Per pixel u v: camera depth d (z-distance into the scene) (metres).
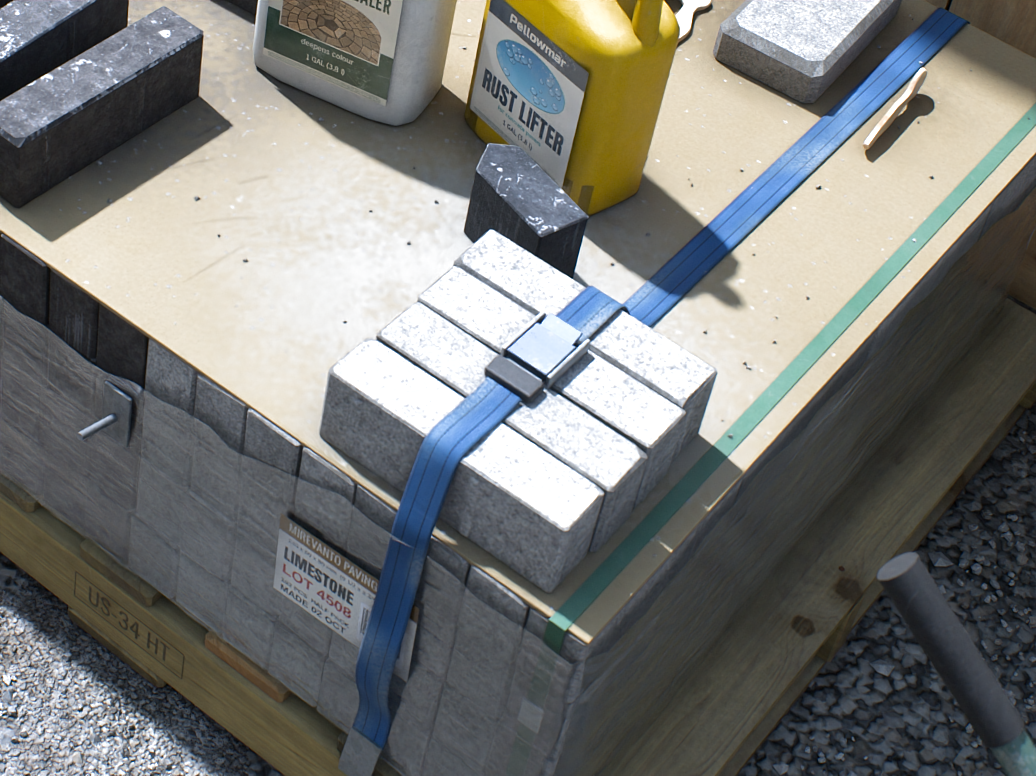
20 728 2.130
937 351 2.371
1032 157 2.265
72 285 1.967
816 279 2.084
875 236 2.140
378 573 1.874
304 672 2.019
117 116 2.073
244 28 2.262
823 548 2.258
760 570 2.170
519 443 1.776
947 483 2.348
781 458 1.986
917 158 2.238
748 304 2.047
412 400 1.797
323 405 1.841
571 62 2.012
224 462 1.951
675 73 2.294
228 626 2.066
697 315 2.028
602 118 2.026
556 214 1.988
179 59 2.109
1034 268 2.654
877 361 2.124
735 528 1.974
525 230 1.982
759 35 2.284
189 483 2.012
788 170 2.195
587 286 2.038
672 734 2.066
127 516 2.089
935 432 2.400
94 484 2.104
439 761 1.947
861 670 2.307
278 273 2.002
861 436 2.255
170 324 1.938
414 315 1.870
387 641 1.874
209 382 1.901
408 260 2.035
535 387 1.809
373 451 1.823
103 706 2.159
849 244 2.127
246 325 1.948
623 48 1.982
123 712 2.157
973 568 2.422
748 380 1.973
